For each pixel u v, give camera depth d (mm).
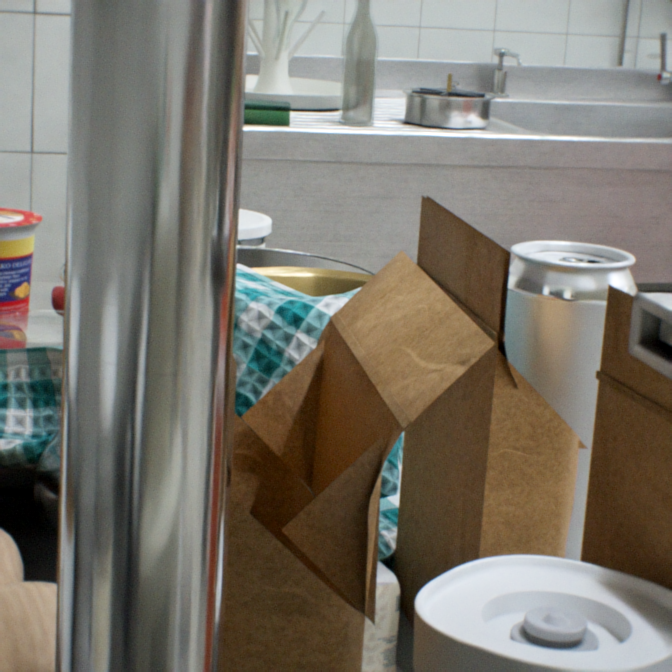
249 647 474
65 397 276
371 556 479
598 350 797
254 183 2562
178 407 269
